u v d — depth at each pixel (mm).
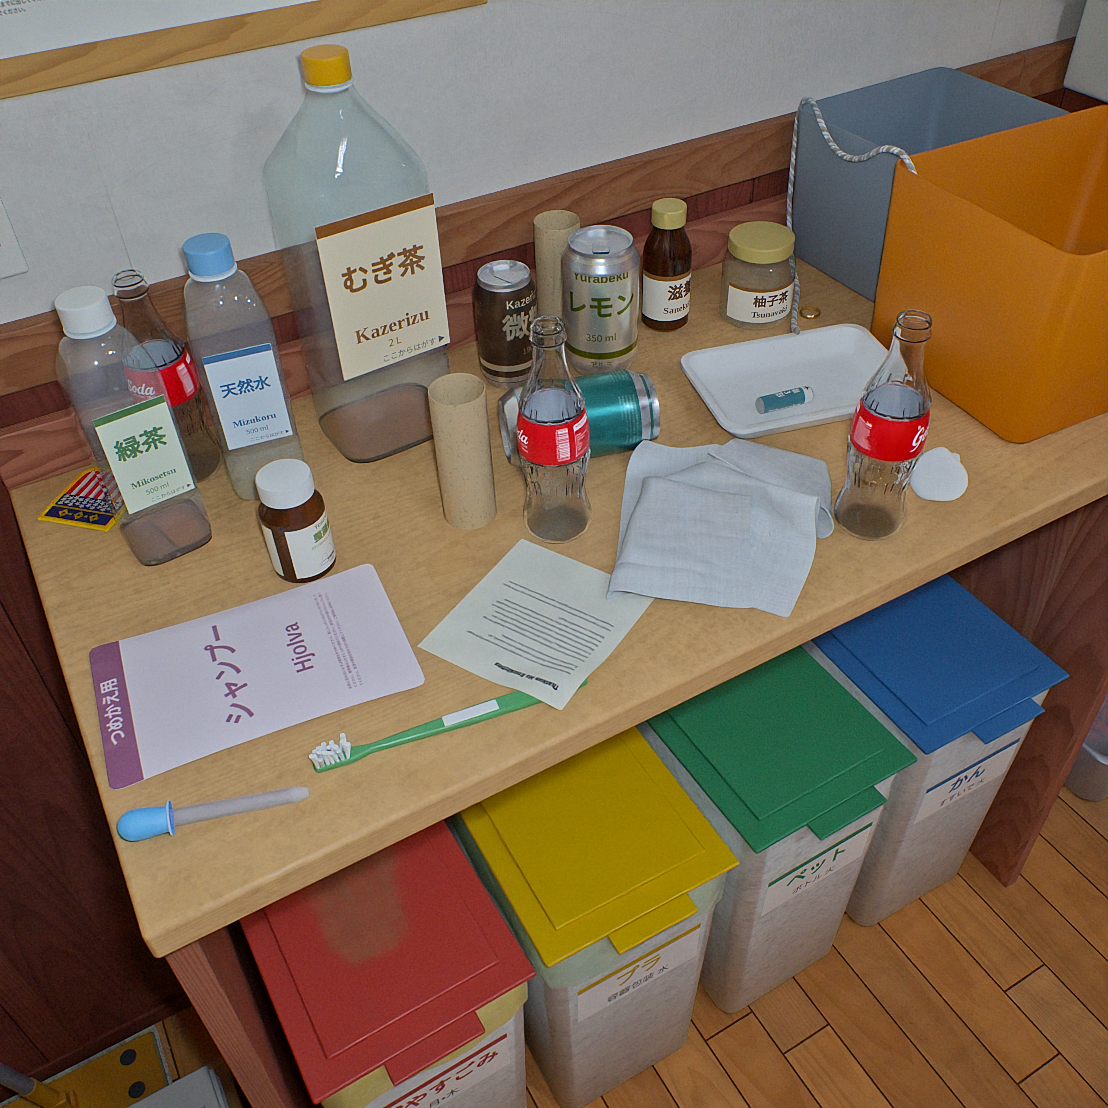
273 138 828
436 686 698
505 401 835
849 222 1020
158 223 821
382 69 839
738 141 1034
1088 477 836
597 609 745
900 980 1421
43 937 1208
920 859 1396
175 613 755
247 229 859
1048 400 839
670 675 699
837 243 1047
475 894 1048
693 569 754
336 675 697
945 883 1522
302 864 606
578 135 962
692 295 1063
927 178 905
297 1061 936
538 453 737
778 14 994
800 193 1064
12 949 1194
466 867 1071
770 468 830
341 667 702
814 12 1013
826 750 1157
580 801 1118
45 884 1161
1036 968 1427
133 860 609
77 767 1088
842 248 1043
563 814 1107
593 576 769
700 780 1139
